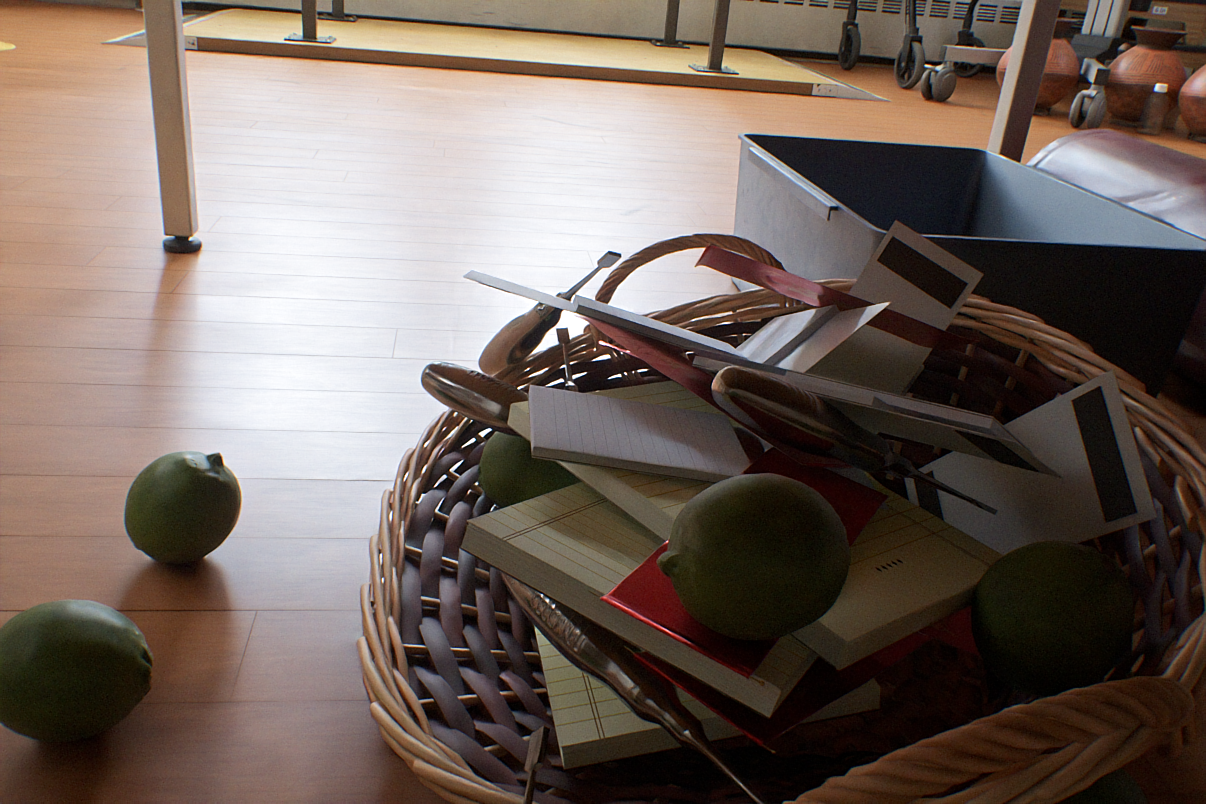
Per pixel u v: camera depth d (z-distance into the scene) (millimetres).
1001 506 581
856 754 502
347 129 1901
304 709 508
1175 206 1014
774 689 370
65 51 2514
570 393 549
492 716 478
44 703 443
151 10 1042
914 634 502
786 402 498
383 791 464
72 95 1979
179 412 790
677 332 653
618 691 410
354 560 629
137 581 591
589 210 1492
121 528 639
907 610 428
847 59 3778
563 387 764
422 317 1027
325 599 591
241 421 785
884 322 667
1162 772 520
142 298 1008
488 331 1007
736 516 356
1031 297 841
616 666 412
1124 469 499
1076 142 1220
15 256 1090
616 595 396
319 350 926
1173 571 459
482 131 2001
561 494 488
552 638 435
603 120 2251
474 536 421
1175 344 882
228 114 1936
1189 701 321
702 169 1843
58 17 3174
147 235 1198
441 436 705
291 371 879
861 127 2492
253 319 982
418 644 526
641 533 473
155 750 475
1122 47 2931
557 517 458
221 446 746
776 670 382
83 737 463
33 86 2033
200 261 1127
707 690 404
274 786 462
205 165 1543
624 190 1632
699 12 3789
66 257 1101
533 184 1615
